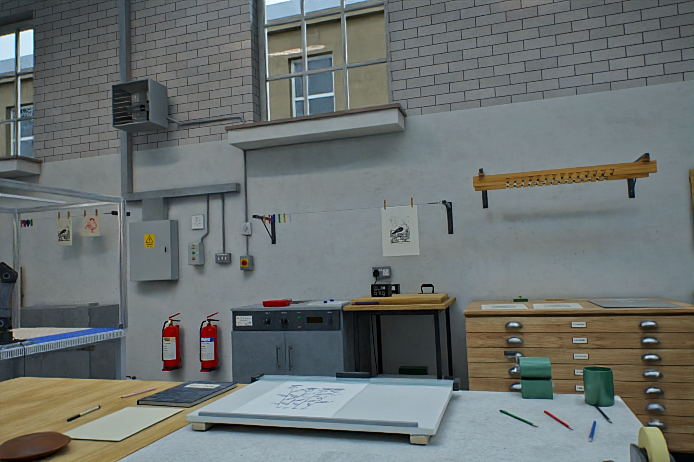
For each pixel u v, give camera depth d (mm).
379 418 1306
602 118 3837
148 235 4844
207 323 4606
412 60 4295
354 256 4359
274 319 3684
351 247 4371
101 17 5303
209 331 4566
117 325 3541
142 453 1243
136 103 5117
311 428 1382
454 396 1653
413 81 4283
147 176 5033
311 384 1714
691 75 3677
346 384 1696
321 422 1293
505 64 4067
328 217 4447
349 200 4398
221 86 4834
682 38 3706
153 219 4898
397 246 3907
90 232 5007
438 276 4140
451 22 4212
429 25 4266
